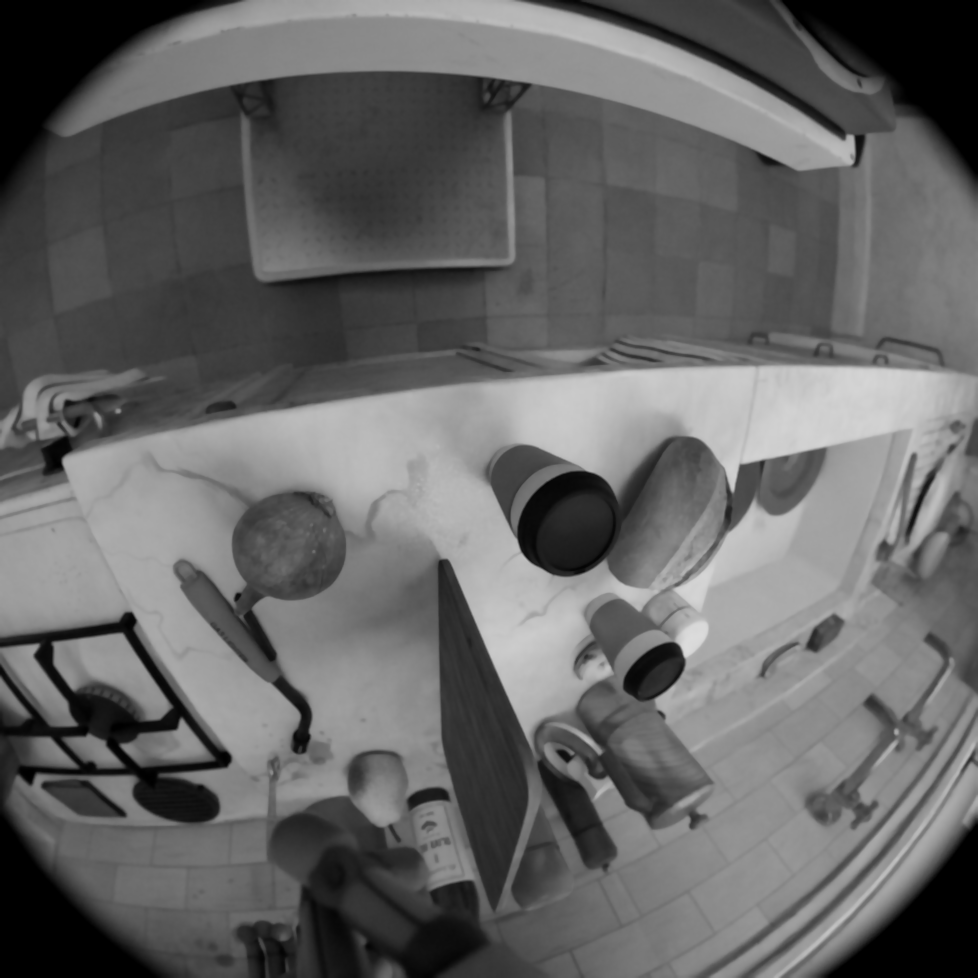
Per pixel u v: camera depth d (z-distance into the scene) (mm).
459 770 333
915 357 979
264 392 606
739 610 745
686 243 1172
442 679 368
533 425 304
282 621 305
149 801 383
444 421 281
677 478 307
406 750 425
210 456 238
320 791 416
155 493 234
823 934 252
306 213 707
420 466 289
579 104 891
